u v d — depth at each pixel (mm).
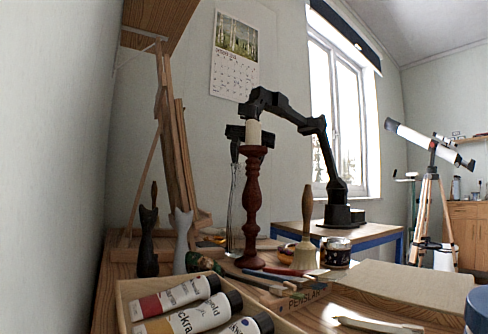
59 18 102
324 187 1751
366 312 262
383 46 2425
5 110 59
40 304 95
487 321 85
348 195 1914
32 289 86
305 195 434
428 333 184
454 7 1499
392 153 2310
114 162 778
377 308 267
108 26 335
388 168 2202
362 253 1598
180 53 950
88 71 229
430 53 2304
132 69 828
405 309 234
